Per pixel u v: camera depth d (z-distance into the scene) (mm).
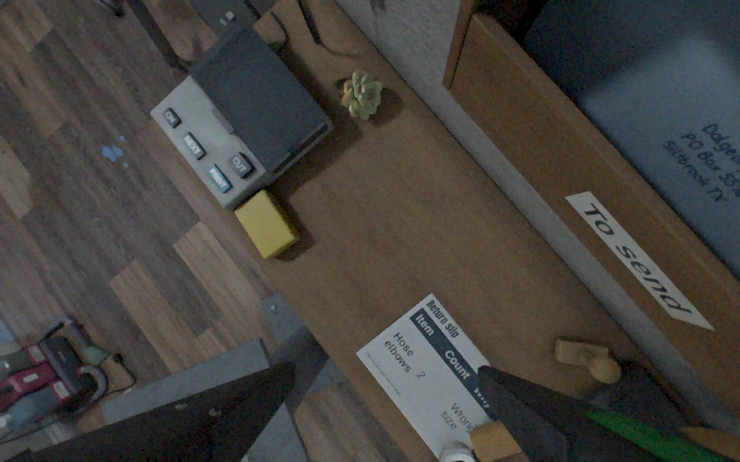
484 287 421
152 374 1405
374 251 439
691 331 150
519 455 414
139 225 1420
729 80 110
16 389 1206
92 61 1456
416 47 336
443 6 245
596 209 145
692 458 55
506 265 418
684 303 138
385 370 435
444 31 268
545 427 73
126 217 1428
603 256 172
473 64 147
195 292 1385
